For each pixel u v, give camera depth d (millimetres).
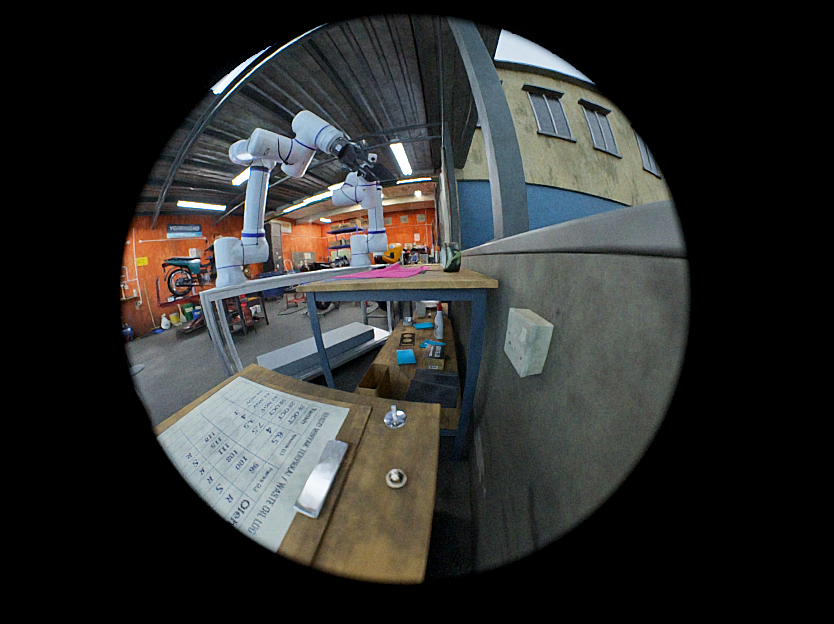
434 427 183
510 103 2615
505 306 379
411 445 160
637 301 65
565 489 80
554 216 3349
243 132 1176
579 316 137
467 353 918
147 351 932
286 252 6628
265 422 164
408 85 1157
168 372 777
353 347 1388
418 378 820
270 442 136
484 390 511
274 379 266
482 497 291
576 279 142
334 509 82
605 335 97
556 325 181
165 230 1813
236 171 1909
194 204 1899
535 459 157
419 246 7779
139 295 1298
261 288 751
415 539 61
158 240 1668
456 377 785
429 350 963
